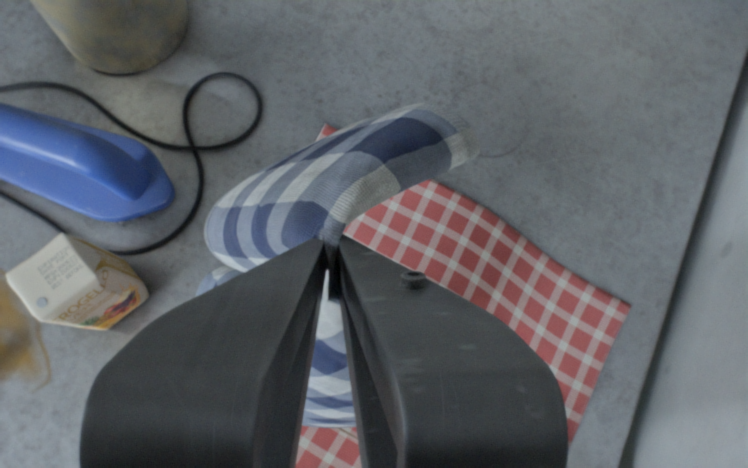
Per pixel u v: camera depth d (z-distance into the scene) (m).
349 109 0.490
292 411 0.110
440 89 0.499
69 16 0.409
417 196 0.473
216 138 0.478
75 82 0.484
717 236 0.472
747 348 0.376
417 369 0.076
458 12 0.519
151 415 0.069
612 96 0.506
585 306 0.458
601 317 0.456
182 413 0.069
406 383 0.073
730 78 0.516
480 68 0.506
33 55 0.488
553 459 0.072
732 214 0.464
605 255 0.471
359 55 0.503
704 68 0.518
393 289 0.104
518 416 0.071
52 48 0.490
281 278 0.109
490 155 0.487
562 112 0.500
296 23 0.508
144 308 0.442
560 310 0.457
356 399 0.116
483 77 0.504
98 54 0.456
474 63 0.507
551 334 0.451
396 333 0.086
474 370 0.075
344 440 0.425
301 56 0.500
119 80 0.486
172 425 0.069
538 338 0.450
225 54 0.497
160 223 0.459
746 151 0.485
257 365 0.076
